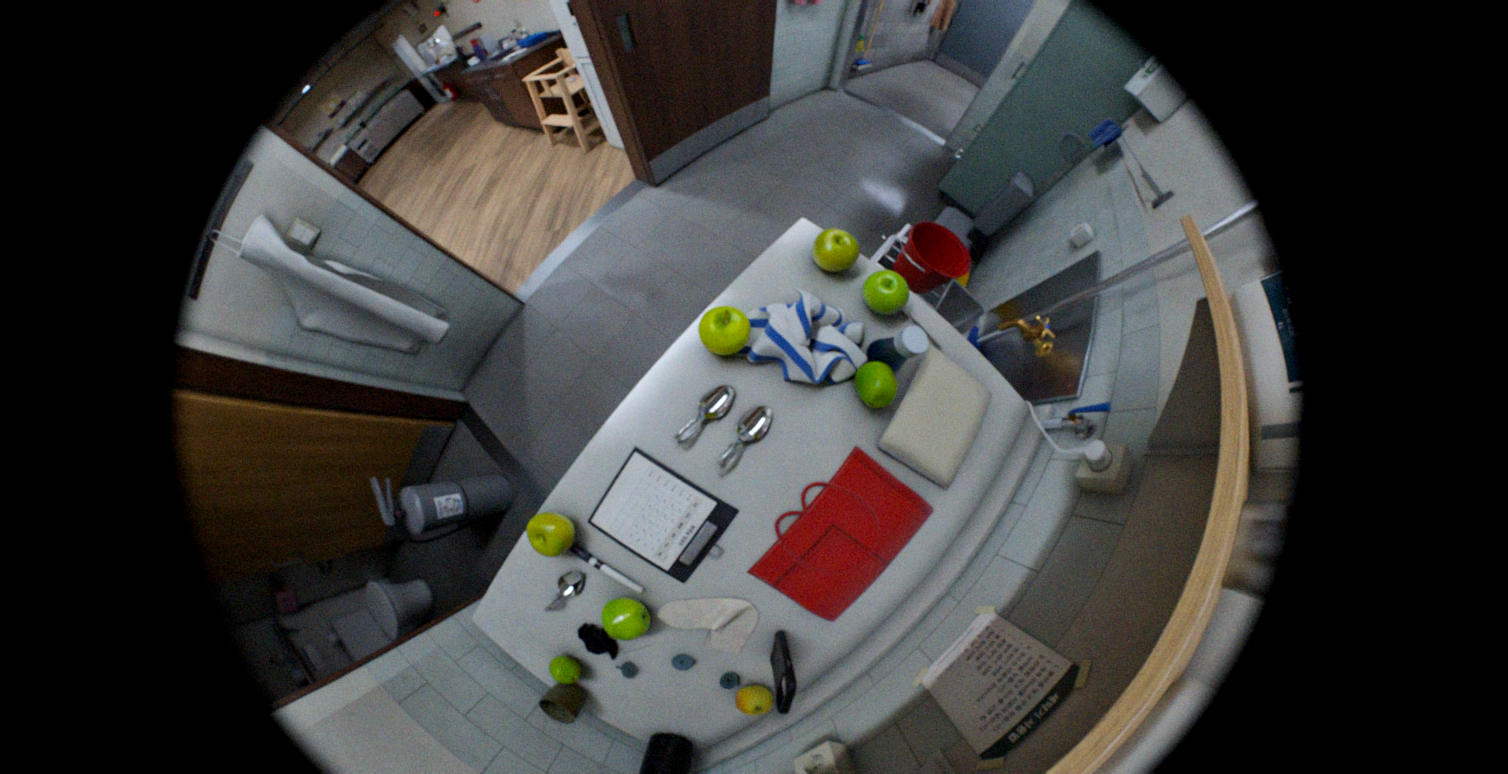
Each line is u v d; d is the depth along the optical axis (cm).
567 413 140.3
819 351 47.4
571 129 160.5
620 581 45.7
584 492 48.5
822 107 159.9
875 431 49.0
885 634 42.6
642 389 49.9
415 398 102.7
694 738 43.2
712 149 154.4
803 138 155.4
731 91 115.2
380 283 62.2
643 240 147.9
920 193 151.1
